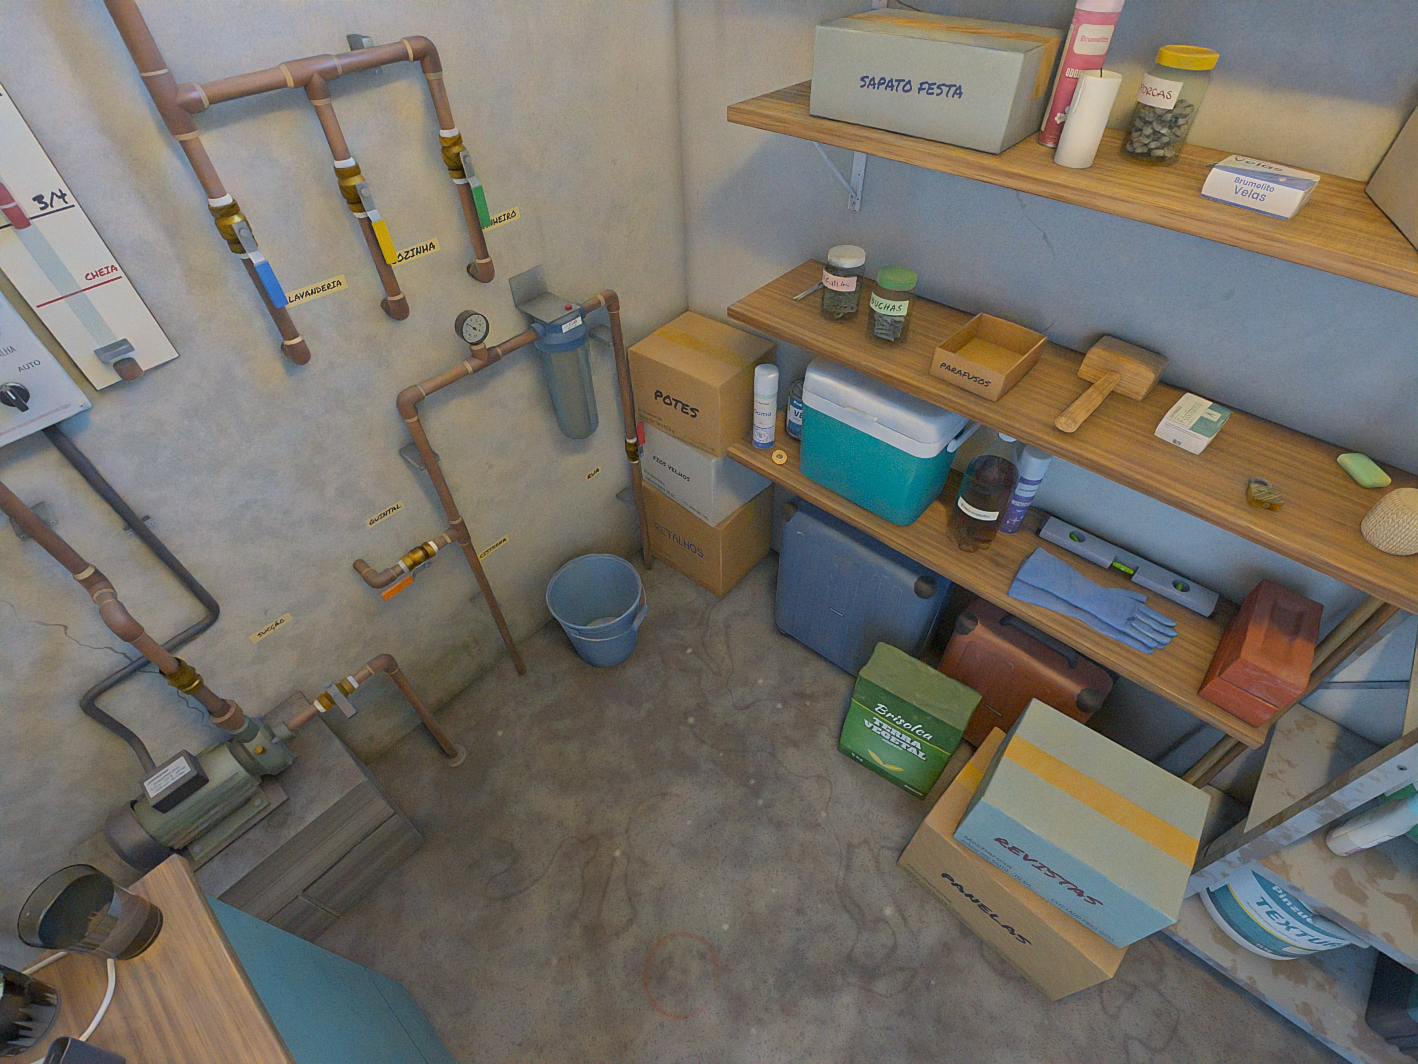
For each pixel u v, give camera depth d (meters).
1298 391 1.007
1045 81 0.891
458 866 1.576
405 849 1.565
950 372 1.122
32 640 1.015
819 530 1.586
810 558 1.661
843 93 0.973
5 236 0.775
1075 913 1.193
